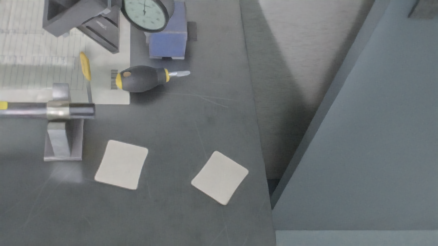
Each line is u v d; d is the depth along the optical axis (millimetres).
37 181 597
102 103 667
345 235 1598
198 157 644
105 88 681
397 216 1521
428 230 1647
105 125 650
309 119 1373
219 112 685
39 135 630
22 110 567
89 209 587
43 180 599
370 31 831
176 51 711
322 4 1008
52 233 566
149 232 582
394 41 844
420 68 910
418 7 773
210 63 729
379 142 1132
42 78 675
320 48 1123
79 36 722
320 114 1058
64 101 579
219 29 767
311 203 1403
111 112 662
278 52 1122
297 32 1072
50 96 662
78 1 507
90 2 483
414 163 1229
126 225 583
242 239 593
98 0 484
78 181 604
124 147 633
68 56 701
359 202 1415
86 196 595
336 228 1580
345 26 1069
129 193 605
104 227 578
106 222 582
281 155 1535
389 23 807
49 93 664
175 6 704
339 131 1082
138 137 647
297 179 1270
